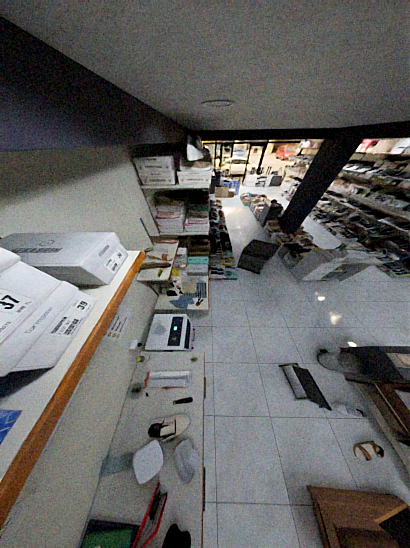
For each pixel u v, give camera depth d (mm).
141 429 894
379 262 2113
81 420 658
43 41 240
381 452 1231
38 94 234
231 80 411
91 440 715
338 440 1312
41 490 498
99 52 272
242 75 381
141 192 1257
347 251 2183
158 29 219
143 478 728
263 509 1072
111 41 243
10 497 161
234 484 1151
